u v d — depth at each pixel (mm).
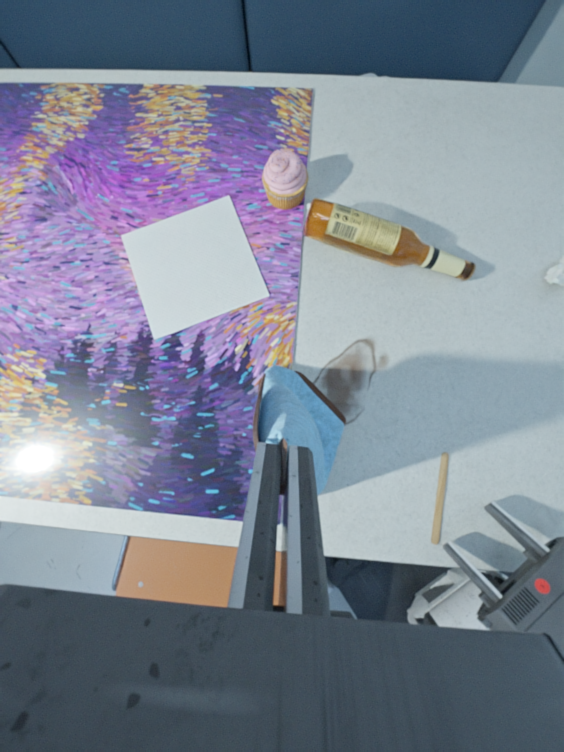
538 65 748
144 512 367
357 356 390
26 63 771
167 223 423
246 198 427
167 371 391
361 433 374
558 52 717
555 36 688
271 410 217
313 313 401
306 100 451
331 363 389
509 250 406
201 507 363
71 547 1060
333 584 829
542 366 380
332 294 404
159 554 635
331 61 720
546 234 409
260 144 441
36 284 416
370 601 852
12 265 422
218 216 422
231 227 418
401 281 404
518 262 403
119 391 389
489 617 281
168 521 365
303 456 103
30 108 465
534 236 409
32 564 1055
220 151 441
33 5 655
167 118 454
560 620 261
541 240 407
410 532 354
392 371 385
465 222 415
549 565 280
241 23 669
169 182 436
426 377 383
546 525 351
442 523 355
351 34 667
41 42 722
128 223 427
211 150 442
